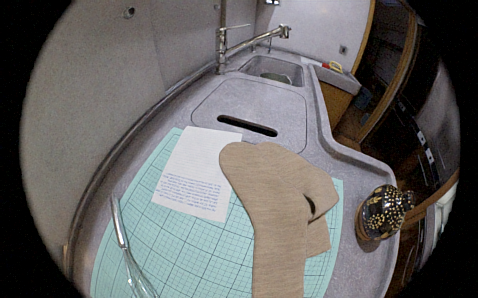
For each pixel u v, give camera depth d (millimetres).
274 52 933
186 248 171
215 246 179
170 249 164
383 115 937
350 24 559
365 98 1741
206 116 374
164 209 209
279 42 982
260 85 510
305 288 122
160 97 382
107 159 236
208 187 245
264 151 296
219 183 252
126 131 291
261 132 592
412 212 287
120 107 250
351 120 1667
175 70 421
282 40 957
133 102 286
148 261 139
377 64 1792
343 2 426
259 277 141
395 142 711
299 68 780
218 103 416
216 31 409
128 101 269
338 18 577
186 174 258
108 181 222
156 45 289
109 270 90
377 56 1717
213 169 270
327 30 716
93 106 171
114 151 253
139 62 250
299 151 315
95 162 204
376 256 123
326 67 777
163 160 274
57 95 66
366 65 2192
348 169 285
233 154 286
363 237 162
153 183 238
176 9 263
